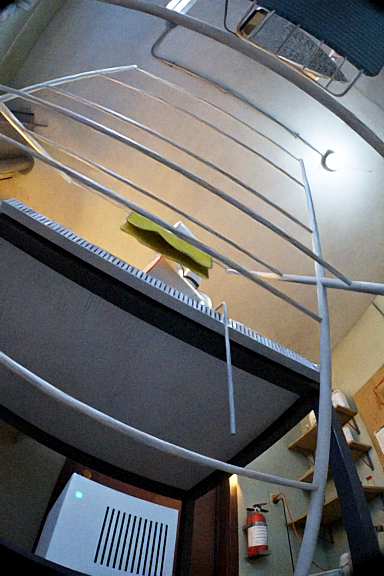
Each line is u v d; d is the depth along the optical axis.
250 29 0.527
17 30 1.336
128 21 1.630
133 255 2.377
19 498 0.837
